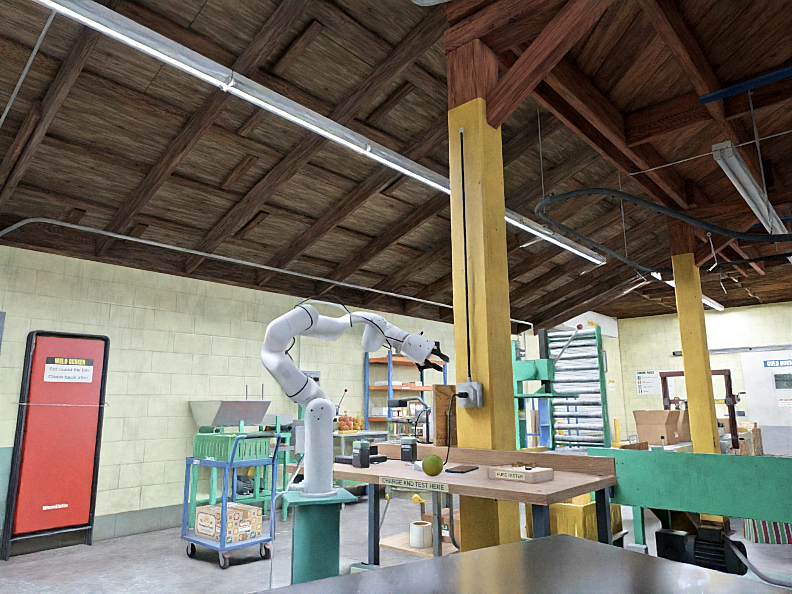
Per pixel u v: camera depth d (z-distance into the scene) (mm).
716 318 12877
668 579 603
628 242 7652
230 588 3388
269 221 5455
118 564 3913
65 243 4738
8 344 4308
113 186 4465
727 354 12621
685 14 2978
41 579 3584
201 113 3852
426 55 4025
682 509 2457
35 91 3508
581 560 678
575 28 2296
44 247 4583
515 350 4131
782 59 3372
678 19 2866
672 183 4814
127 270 5078
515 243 6882
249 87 3510
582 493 1648
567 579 605
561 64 3225
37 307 4492
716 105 3426
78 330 4698
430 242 6696
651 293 11101
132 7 3126
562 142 5457
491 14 2524
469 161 2489
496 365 2294
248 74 3511
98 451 4597
